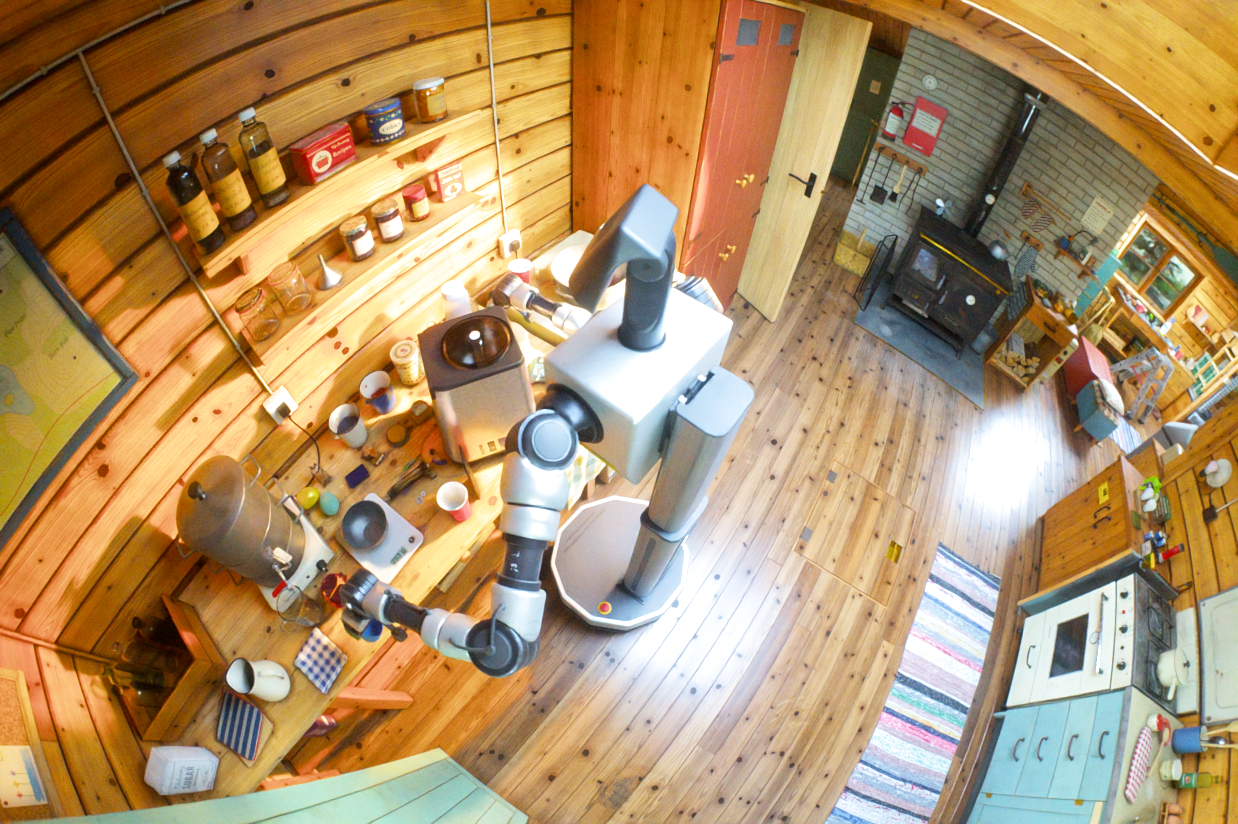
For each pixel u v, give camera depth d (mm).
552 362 709
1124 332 2958
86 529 581
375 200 1031
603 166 1548
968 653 1577
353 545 1021
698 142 1258
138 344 607
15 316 308
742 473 2175
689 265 1724
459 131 1116
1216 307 1731
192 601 904
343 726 1220
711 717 1526
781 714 1518
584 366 705
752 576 1881
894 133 2374
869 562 1905
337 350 1200
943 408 2481
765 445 2271
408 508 1165
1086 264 1869
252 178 686
